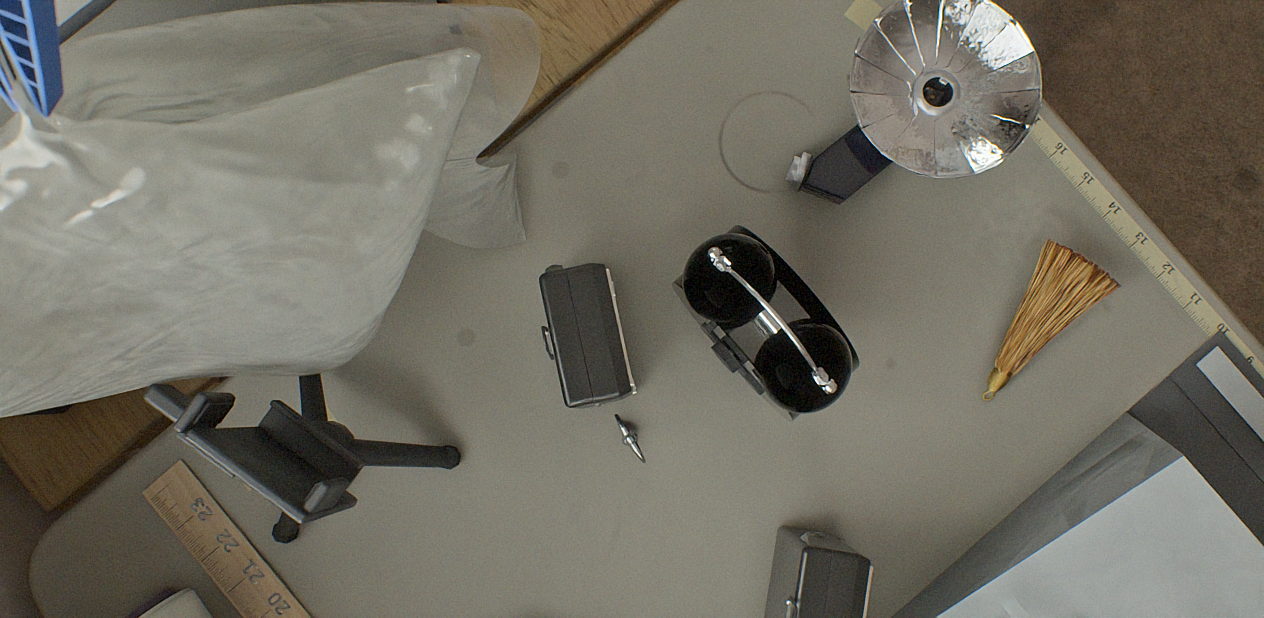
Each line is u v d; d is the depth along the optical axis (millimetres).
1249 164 1541
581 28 905
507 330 787
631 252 790
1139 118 1546
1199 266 1530
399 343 786
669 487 778
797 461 779
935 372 783
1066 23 1557
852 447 779
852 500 777
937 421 780
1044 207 791
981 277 788
